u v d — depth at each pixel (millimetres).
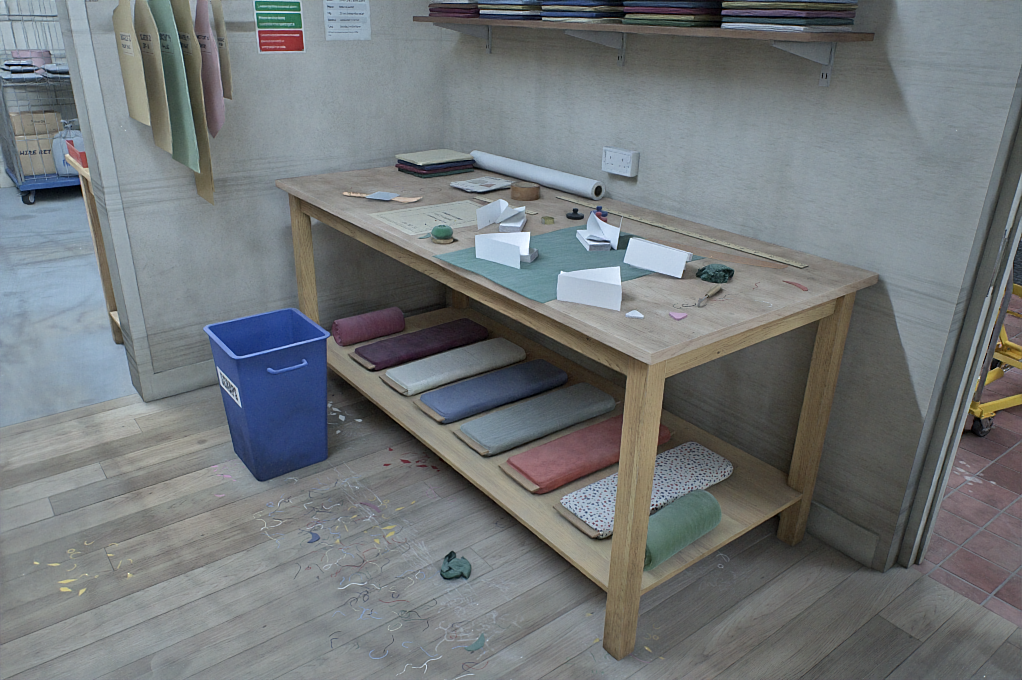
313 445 2733
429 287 3876
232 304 3267
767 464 2462
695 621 2095
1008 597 2207
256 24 2950
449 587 2198
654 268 1973
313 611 2100
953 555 2373
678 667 1947
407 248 2269
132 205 2896
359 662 1942
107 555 2296
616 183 2796
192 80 2645
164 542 2356
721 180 2425
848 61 2017
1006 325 4157
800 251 2234
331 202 2667
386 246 2491
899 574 2287
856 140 2049
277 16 2988
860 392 2211
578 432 2530
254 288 3304
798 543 2412
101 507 2511
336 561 2291
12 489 2591
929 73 1866
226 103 2982
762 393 2490
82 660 1930
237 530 2415
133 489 2606
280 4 2980
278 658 1948
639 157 2678
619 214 2577
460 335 3256
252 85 3019
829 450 2338
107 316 4016
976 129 1812
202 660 1937
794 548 2389
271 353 2489
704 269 2018
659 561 1958
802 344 2328
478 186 2869
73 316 4006
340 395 3260
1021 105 1781
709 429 2711
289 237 3325
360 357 3077
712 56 2346
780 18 1869
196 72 2590
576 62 2816
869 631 2073
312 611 2100
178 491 2601
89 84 2669
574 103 2874
